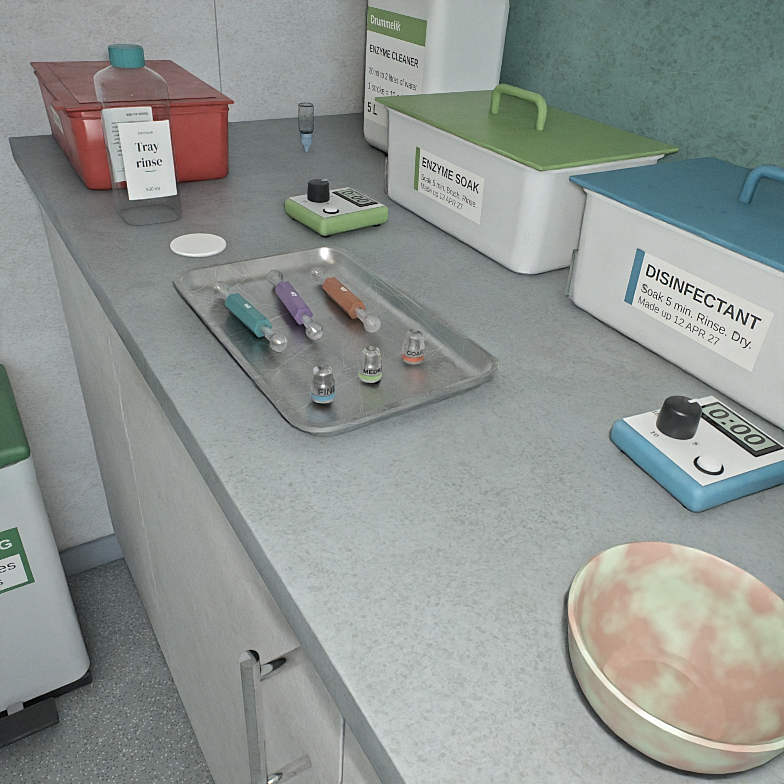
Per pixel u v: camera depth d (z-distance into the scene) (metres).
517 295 0.695
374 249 0.768
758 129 0.739
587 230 0.638
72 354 1.262
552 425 0.515
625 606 0.350
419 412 0.518
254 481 0.443
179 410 0.501
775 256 0.495
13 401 1.069
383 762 0.313
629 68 0.851
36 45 1.004
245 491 0.435
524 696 0.331
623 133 0.777
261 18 1.147
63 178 0.894
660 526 0.433
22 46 0.996
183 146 0.881
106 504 1.465
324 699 0.441
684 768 0.278
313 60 1.227
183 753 1.200
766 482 0.452
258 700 0.433
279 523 0.414
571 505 0.444
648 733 0.271
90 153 0.832
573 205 0.708
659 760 0.282
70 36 1.021
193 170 0.903
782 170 0.561
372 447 0.480
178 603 0.904
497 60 0.966
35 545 1.075
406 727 0.315
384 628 0.358
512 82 1.022
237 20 1.129
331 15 1.205
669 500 0.454
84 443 1.365
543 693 0.333
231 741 0.815
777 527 0.440
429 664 0.342
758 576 0.404
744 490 0.445
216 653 0.749
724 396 0.563
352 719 0.336
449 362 0.576
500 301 0.681
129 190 0.753
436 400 0.519
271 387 0.497
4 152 1.049
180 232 0.773
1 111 1.022
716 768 0.270
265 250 0.747
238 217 0.822
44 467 1.346
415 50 0.935
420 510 0.431
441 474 0.461
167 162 0.758
